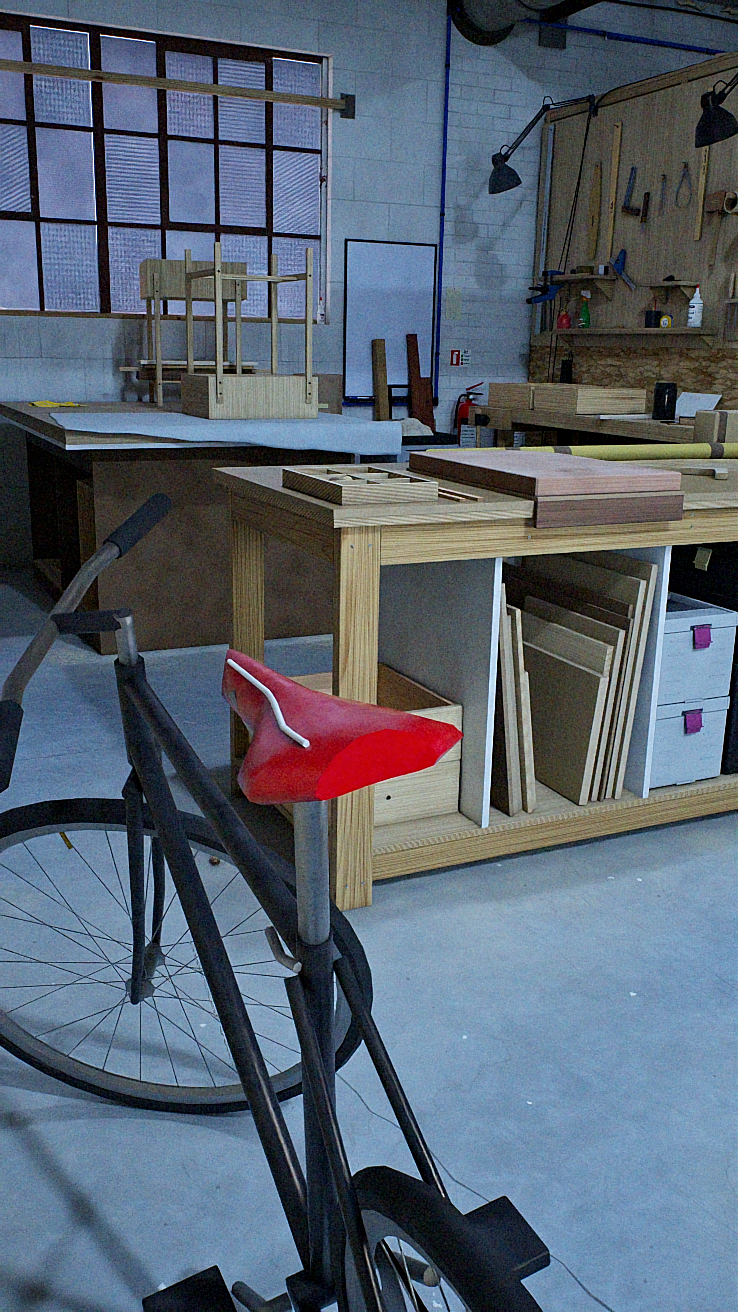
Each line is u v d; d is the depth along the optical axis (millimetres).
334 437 4475
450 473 2698
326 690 2966
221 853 1456
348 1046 1650
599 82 6854
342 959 882
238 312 5547
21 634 4744
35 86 5643
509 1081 1911
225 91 5900
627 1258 1542
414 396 6710
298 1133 1774
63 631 1278
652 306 5979
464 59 6455
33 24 5554
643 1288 1493
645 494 2481
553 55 6681
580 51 6749
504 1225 1062
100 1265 1512
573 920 2456
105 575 4374
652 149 5860
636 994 2178
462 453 2878
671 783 2895
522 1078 1919
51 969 2222
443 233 6635
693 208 5628
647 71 6974
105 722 3670
